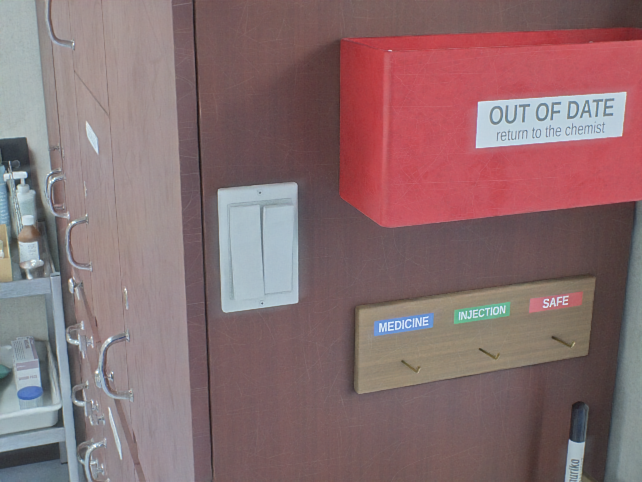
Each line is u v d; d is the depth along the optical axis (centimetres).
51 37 163.3
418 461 102.1
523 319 99.6
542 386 104.9
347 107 84.0
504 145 80.7
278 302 89.0
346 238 90.9
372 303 94.1
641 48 82.6
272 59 83.1
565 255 100.6
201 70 81.2
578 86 81.5
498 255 97.6
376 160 78.9
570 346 98.4
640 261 105.0
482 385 102.0
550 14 91.2
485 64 77.8
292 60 83.7
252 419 93.4
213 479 94.4
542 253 99.4
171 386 101.0
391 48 86.0
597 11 92.9
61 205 234.6
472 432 103.5
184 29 79.8
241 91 83.0
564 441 108.5
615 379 111.7
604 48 81.3
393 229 92.4
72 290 206.8
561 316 101.3
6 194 257.6
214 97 82.3
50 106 246.2
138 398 130.4
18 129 270.6
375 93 77.6
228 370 90.8
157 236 99.3
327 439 97.2
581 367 106.0
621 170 85.8
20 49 264.3
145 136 99.8
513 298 98.4
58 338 237.0
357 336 93.5
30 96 269.0
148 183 101.3
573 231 100.0
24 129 271.2
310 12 83.0
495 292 97.4
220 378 90.8
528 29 90.9
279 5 81.8
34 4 262.1
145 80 95.9
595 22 93.2
